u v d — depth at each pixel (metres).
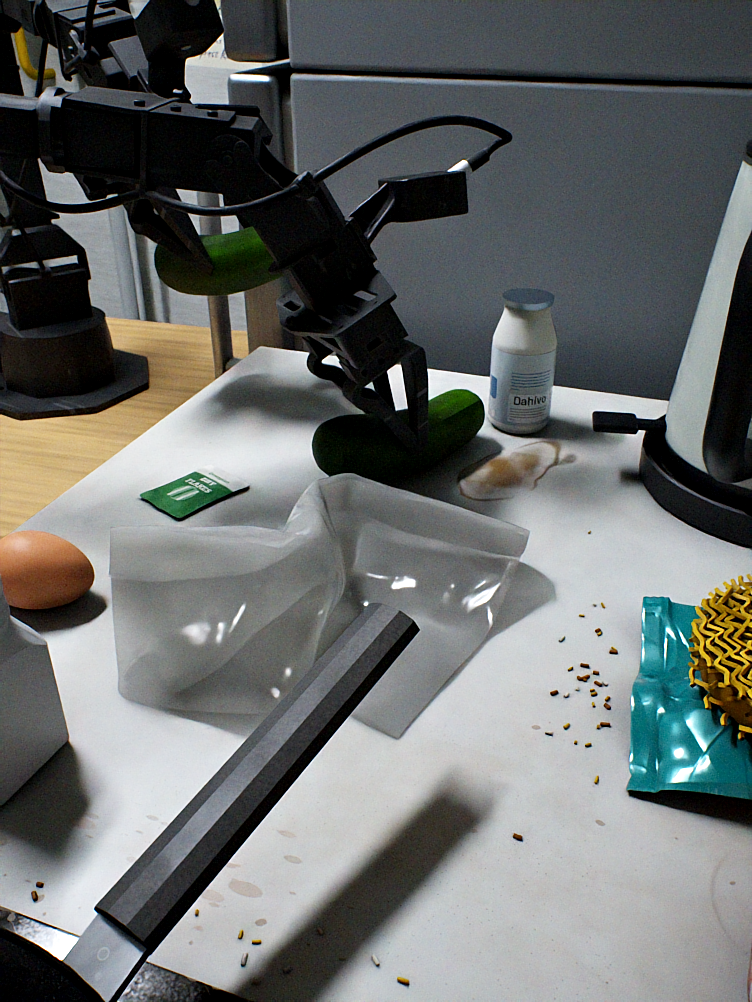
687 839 0.368
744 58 0.662
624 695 0.441
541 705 0.435
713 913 0.339
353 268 0.559
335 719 0.339
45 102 0.497
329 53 0.763
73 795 0.389
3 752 0.374
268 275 0.644
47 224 1.040
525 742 0.415
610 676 0.453
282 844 0.367
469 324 0.834
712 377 0.550
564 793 0.389
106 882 0.352
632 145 0.715
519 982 0.317
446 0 0.712
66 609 0.502
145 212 0.674
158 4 0.588
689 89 0.684
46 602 0.487
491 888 0.349
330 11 0.746
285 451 0.665
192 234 0.646
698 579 0.524
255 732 0.335
